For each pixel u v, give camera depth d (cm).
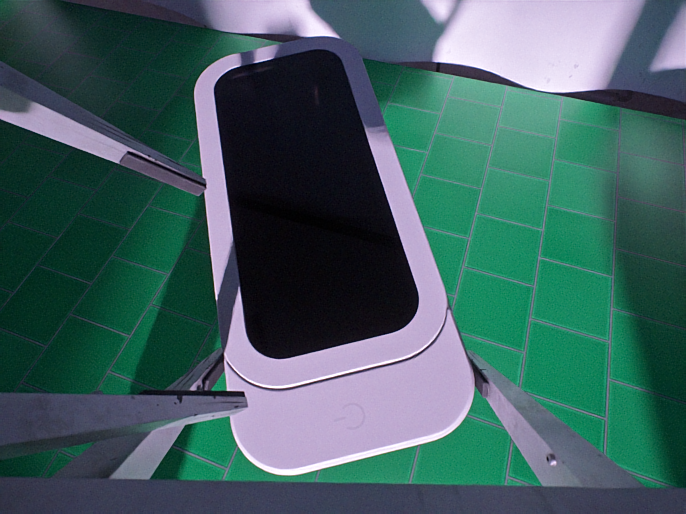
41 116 12.8
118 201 38.0
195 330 31.6
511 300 31.9
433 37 44.0
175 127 42.6
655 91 42.1
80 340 31.5
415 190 37.4
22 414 8.1
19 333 32.0
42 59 49.0
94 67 47.9
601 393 28.3
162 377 29.9
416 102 43.1
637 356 29.4
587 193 36.6
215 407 11.7
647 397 28.1
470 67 62.0
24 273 34.6
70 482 6.4
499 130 40.7
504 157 39.0
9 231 36.8
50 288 33.8
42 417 8.4
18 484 6.4
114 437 10.0
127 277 34.1
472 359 16.9
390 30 43.6
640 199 36.1
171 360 30.5
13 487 6.3
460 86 44.1
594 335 30.3
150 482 6.4
